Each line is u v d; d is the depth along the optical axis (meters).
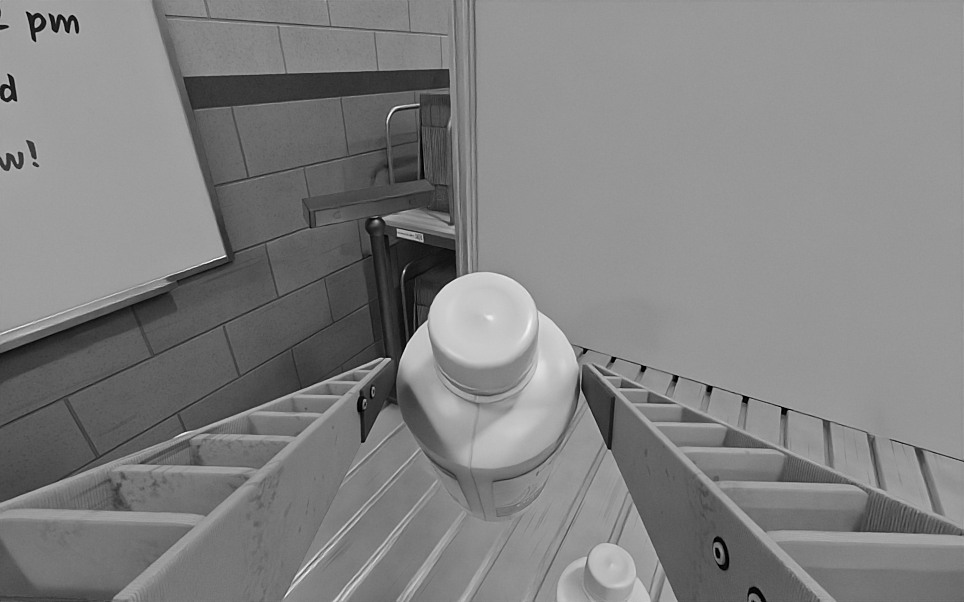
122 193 1.096
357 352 1.983
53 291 1.030
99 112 1.022
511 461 0.140
